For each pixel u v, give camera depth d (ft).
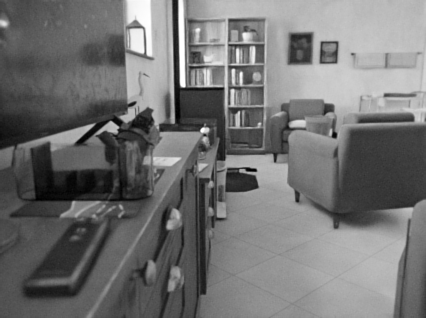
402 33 18.988
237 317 5.923
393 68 19.328
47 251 1.437
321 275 7.209
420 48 19.081
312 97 19.800
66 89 2.737
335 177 9.095
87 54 3.132
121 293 1.559
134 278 1.765
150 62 10.839
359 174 9.070
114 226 1.688
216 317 5.927
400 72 19.348
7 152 3.945
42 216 1.806
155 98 11.567
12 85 2.064
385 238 8.918
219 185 11.496
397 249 8.321
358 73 19.458
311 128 13.514
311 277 7.137
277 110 20.016
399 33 18.995
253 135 20.218
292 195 12.429
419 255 4.460
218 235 9.160
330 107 18.748
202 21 19.154
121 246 1.477
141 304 1.905
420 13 18.770
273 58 19.521
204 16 19.294
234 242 8.747
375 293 6.577
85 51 3.089
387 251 8.224
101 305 1.117
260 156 19.240
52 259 1.240
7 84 2.018
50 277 1.123
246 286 6.833
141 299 1.905
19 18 2.129
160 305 2.564
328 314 5.985
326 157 9.341
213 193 8.344
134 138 2.489
